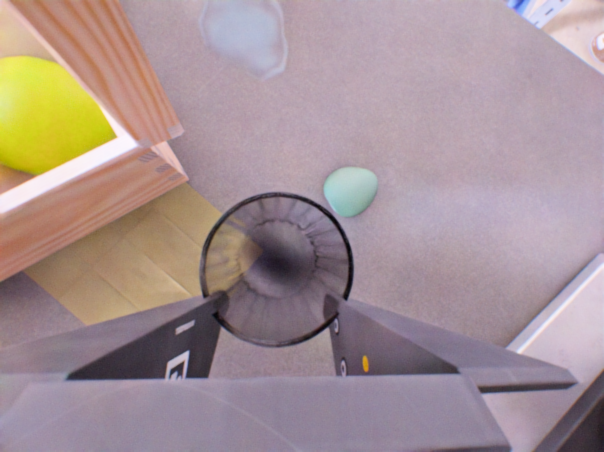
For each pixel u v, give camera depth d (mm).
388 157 224
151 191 182
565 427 197
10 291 178
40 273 181
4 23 138
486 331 217
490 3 255
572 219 239
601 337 216
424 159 228
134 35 84
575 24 779
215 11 219
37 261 181
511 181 236
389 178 222
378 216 217
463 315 216
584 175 246
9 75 129
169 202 197
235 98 213
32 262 177
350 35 232
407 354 50
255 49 219
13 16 138
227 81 214
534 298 226
